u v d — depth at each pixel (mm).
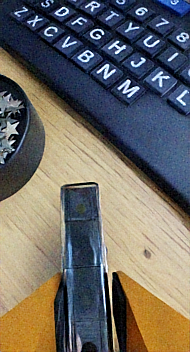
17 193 164
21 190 164
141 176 162
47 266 149
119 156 167
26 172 157
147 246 149
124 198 159
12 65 197
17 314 68
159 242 149
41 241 153
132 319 69
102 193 160
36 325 61
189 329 56
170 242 149
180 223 152
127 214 155
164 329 57
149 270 145
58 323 80
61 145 172
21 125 150
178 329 56
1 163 141
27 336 56
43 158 170
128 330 76
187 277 142
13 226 157
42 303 76
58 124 177
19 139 147
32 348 50
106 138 172
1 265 150
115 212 156
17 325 61
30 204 161
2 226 157
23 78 192
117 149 169
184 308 136
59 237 153
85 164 167
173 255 146
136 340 62
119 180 162
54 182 164
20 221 158
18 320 64
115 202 158
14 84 154
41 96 186
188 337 52
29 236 155
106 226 154
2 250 153
